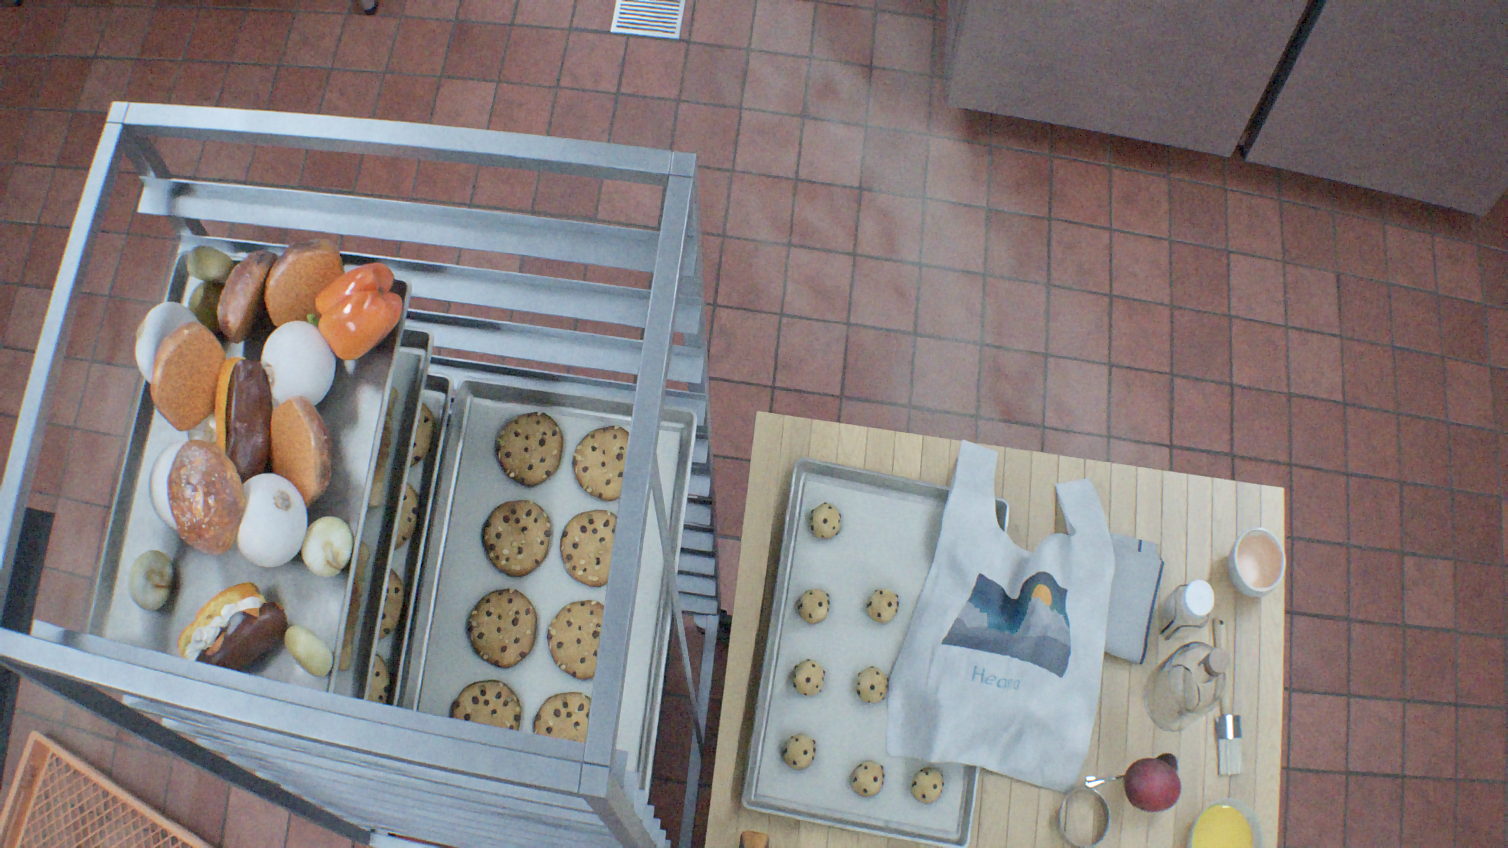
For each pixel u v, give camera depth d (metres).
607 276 3.078
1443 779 2.680
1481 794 2.664
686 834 2.530
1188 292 3.069
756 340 3.025
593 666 1.626
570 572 1.666
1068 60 2.833
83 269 1.275
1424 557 2.853
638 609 1.660
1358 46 2.575
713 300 3.058
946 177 3.164
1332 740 2.718
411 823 2.179
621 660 1.136
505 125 3.213
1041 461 1.975
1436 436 2.950
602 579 1.662
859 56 3.275
